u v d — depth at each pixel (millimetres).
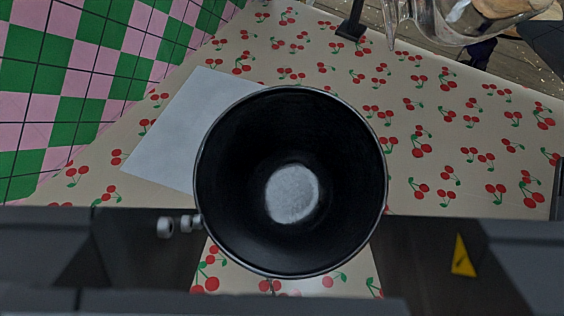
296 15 847
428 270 89
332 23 839
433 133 667
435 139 659
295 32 810
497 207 586
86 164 577
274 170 213
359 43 804
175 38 674
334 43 798
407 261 104
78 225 63
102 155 588
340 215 185
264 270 133
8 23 408
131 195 551
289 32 808
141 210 85
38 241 62
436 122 684
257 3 863
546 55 304
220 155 161
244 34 793
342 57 773
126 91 620
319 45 790
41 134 509
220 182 166
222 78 708
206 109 659
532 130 689
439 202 584
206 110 658
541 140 676
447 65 782
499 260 60
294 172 213
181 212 116
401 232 110
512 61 2196
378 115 683
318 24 833
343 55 777
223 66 730
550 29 312
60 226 63
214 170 158
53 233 63
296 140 199
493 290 62
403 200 581
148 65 641
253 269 132
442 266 81
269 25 818
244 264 133
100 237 67
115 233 72
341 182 195
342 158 183
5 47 416
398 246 113
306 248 174
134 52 596
